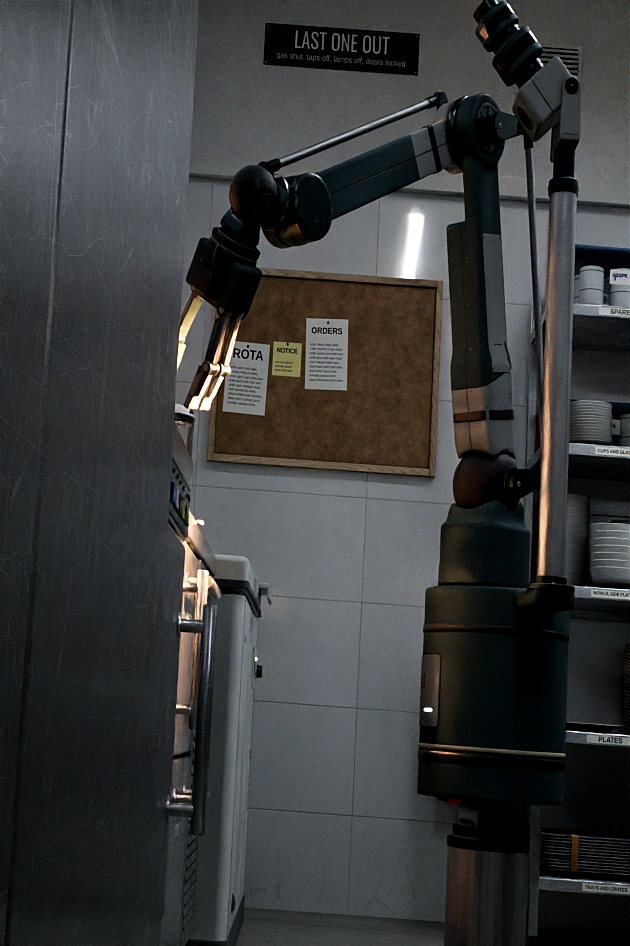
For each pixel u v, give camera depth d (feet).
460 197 17.688
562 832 16.653
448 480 17.315
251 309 17.464
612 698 17.063
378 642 17.111
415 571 17.200
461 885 9.601
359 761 16.967
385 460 17.286
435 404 17.333
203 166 17.571
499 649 9.475
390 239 17.614
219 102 17.791
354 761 16.971
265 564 17.196
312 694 17.044
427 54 17.872
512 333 17.504
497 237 9.988
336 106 17.796
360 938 15.739
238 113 17.778
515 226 17.641
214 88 17.809
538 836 15.470
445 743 9.546
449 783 9.491
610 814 16.925
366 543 17.230
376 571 17.197
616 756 16.994
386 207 17.655
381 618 17.140
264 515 17.256
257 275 8.617
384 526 17.252
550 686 9.572
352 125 17.772
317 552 17.216
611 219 17.657
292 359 17.401
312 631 17.120
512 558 9.740
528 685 9.480
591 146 17.766
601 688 17.074
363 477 17.312
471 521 9.806
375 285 17.505
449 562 9.819
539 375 10.030
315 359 17.402
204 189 17.661
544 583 9.175
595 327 16.494
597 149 17.762
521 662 9.480
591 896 16.826
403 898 16.810
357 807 16.912
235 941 13.426
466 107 9.847
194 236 17.600
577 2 17.954
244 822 14.444
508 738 9.418
